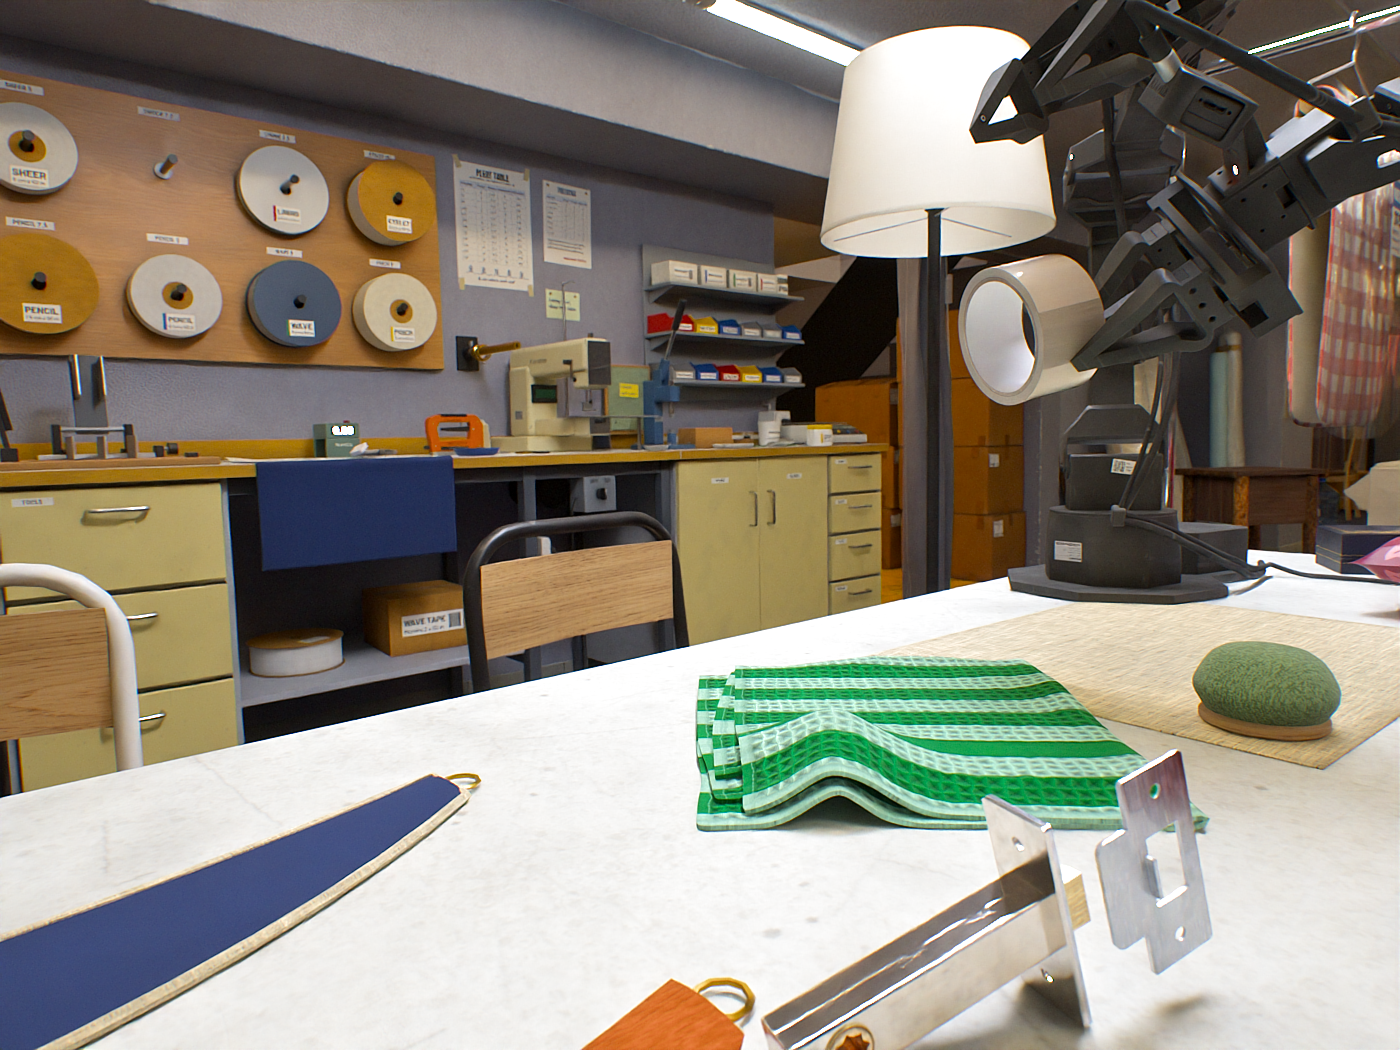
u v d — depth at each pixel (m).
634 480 3.205
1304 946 0.293
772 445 3.330
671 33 3.098
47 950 0.294
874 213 1.368
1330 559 1.047
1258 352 6.395
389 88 2.691
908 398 4.749
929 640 0.725
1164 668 0.630
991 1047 0.248
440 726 0.534
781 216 4.365
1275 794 0.414
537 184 3.315
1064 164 4.717
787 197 4.016
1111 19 0.529
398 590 2.762
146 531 2.016
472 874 0.352
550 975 0.285
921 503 4.753
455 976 0.285
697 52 3.239
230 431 2.687
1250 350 6.432
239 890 0.331
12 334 2.312
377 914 0.323
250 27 2.285
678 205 3.754
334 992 0.278
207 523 2.096
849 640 0.736
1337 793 0.414
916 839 0.375
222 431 2.673
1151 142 0.843
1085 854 0.359
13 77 2.284
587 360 2.851
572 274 3.435
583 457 2.743
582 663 3.484
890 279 6.693
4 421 1.915
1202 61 3.416
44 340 2.356
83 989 0.273
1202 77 0.476
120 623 0.898
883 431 6.134
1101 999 0.268
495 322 3.235
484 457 2.526
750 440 3.843
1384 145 0.477
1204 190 0.532
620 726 0.528
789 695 0.552
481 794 0.431
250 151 2.652
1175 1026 0.255
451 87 2.692
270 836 0.389
